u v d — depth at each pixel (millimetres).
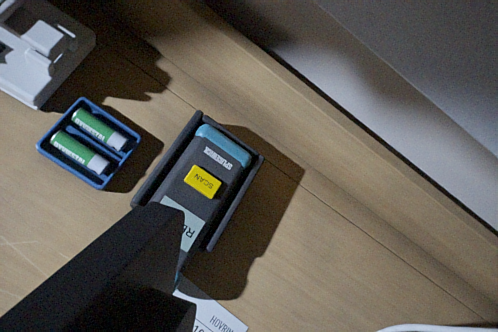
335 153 395
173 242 60
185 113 393
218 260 366
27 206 313
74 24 346
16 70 316
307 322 386
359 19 162
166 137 378
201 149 351
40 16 336
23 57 321
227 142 362
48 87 325
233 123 413
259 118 409
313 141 396
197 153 348
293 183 424
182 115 391
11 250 301
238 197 360
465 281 490
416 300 450
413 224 436
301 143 410
